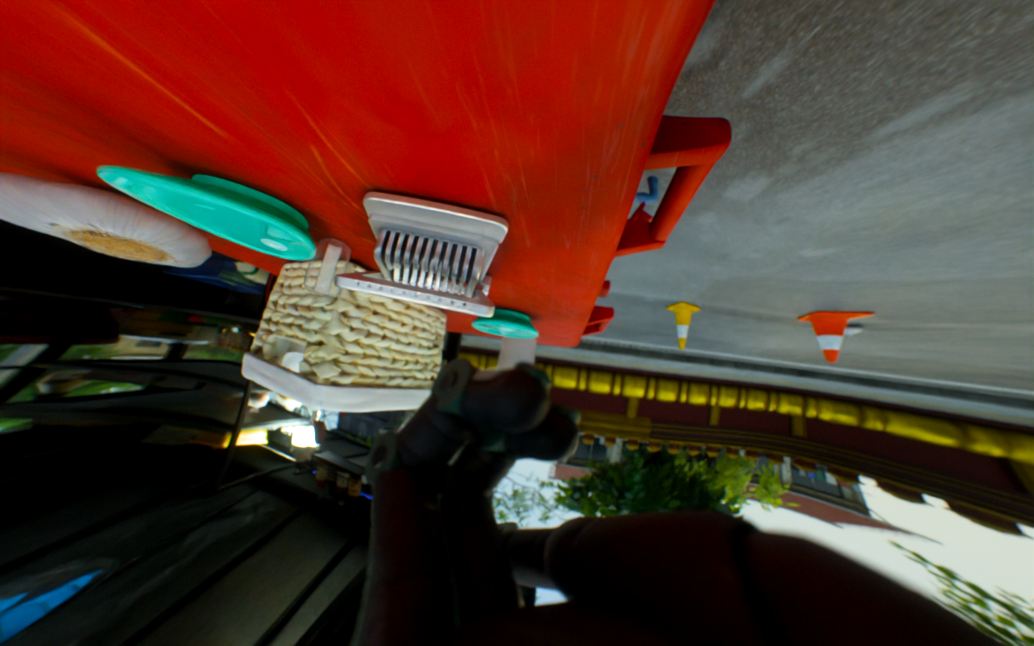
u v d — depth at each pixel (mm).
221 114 98
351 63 70
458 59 66
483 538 53
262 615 992
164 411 1144
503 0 54
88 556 1264
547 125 87
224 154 119
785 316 2365
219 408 1294
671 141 111
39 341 1291
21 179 171
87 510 1467
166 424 1144
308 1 62
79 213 172
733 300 2315
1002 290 1655
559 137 92
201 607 1038
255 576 1097
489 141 99
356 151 107
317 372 224
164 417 1127
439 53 65
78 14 86
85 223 174
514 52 62
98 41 90
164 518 1364
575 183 117
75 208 172
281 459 1538
